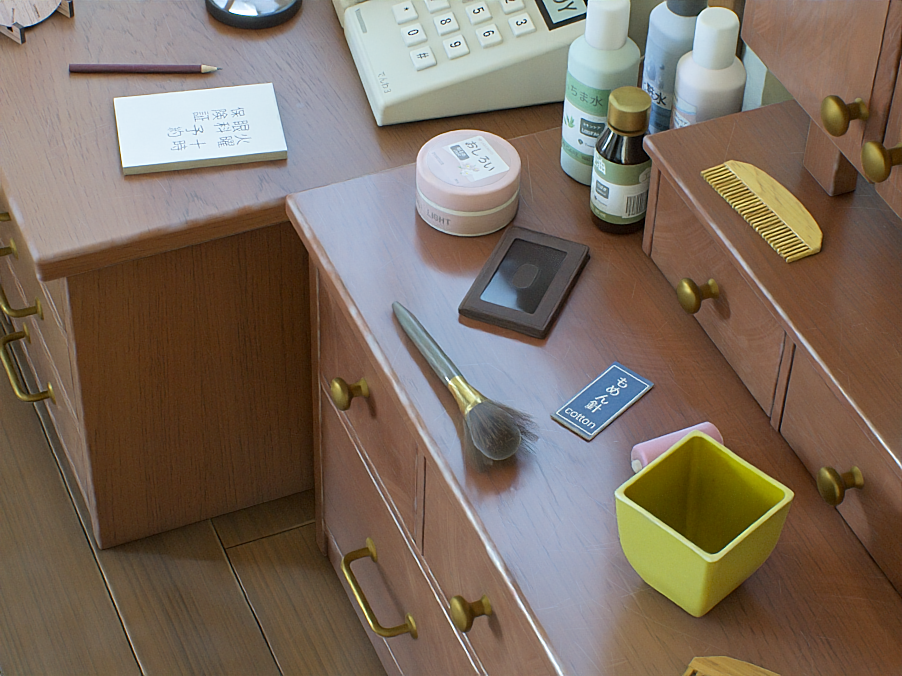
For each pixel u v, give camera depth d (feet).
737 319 5.267
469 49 6.231
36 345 6.921
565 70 6.231
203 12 6.629
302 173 6.072
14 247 6.769
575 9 6.242
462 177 5.668
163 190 6.002
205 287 6.207
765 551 4.748
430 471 5.401
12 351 7.428
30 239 5.841
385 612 6.200
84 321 6.105
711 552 4.915
